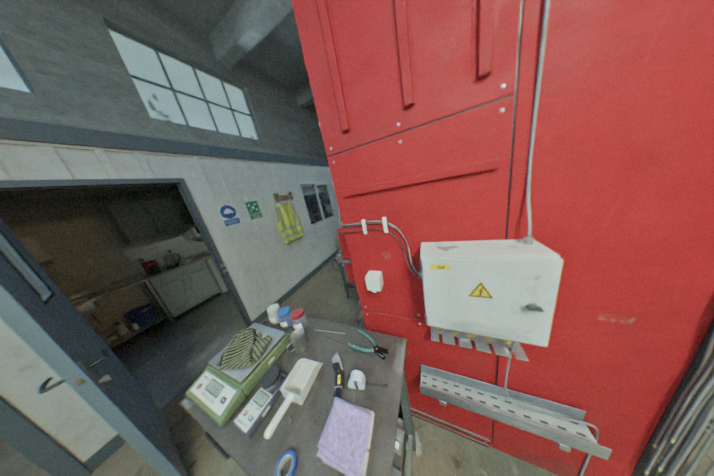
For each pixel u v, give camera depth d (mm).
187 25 3572
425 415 979
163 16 3241
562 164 425
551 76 386
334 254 4136
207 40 3894
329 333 885
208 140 3787
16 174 993
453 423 920
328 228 3992
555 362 594
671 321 441
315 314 2235
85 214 2333
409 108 517
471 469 860
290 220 2884
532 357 622
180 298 2761
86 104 2438
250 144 4694
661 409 514
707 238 374
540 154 435
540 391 654
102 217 2446
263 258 2409
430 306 573
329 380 661
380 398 573
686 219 376
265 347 758
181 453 1144
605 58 349
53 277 2110
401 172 589
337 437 482
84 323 1079
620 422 574
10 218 1914
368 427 491
